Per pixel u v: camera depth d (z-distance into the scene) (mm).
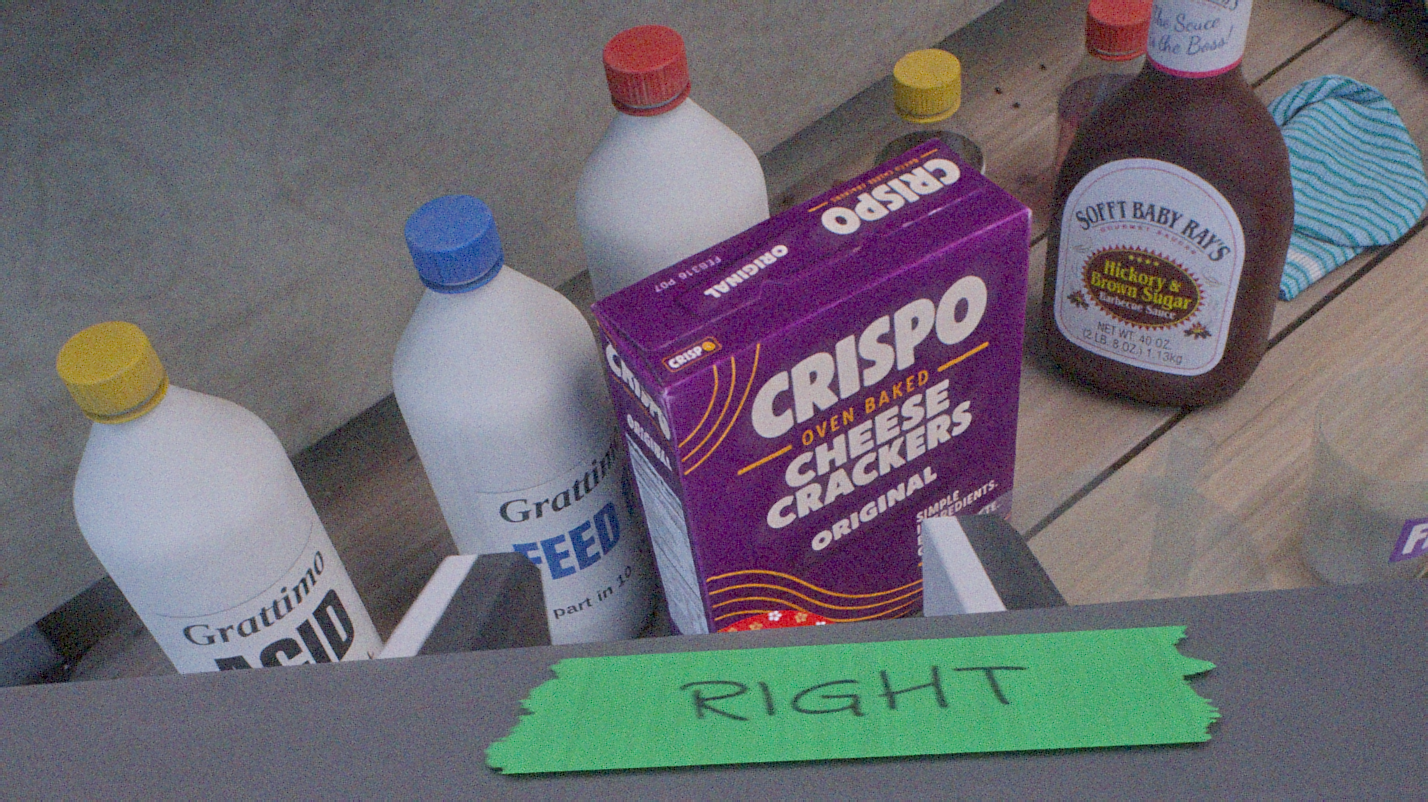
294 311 747
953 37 1030
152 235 675
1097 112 709
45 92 610
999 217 575
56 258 653
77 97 619
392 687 84
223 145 672
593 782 73
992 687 77
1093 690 76
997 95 968
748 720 76
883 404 609
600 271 690
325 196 721
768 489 609
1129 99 688
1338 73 935
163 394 574
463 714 81
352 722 81
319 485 901
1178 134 678
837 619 697
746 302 566
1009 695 76
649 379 552
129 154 647
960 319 598
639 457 624
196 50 639
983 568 130
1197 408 794
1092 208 725
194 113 655
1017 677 78
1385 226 834
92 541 602
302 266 735
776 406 578
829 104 906
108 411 564
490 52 733
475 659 87
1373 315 815
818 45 871
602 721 78
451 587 139
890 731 74
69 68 610
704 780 72
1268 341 816
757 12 827
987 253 580
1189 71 659
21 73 599
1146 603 85
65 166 632
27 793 77
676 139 646
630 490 698
